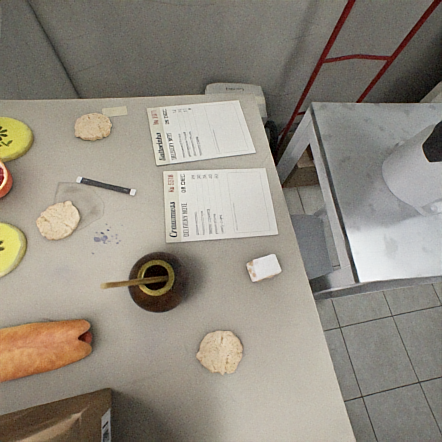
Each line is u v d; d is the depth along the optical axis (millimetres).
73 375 353
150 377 363
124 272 409
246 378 378
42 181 445
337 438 366
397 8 1105
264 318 411
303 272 446
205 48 1094
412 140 510
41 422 257
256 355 390
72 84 1137
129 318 387
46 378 348
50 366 320
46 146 469
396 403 1223
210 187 478
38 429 206
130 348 373
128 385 357
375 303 1382
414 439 1182
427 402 1244
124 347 372
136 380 360
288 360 393
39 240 410
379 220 500
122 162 477
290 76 1310
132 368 364
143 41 1023
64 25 933
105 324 380
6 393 339
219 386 370
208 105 547
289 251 456
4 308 371
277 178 507
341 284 508
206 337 382
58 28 938
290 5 1004
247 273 433
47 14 898
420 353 1319
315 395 381
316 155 583
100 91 1193
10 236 396
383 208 511
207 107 544
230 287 422
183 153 497
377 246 480
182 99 548
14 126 464
